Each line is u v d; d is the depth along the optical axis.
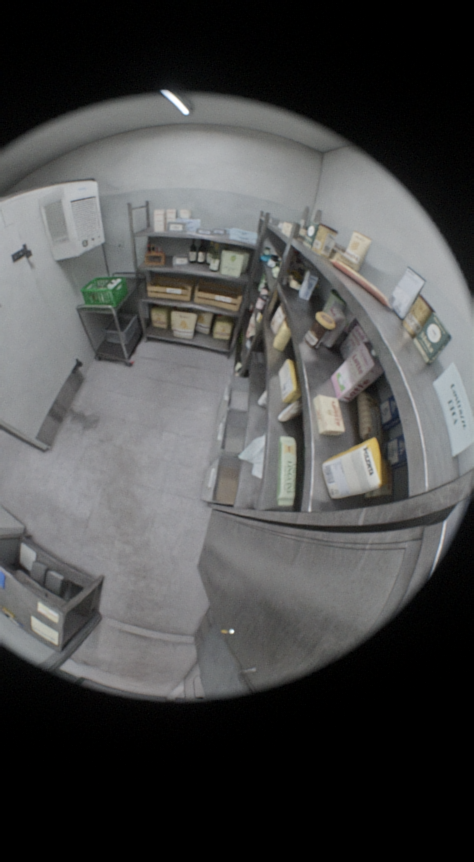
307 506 0.320
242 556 0.547
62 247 1.064
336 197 0.452
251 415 1.091
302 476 0.611
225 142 0.472
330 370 0.519
